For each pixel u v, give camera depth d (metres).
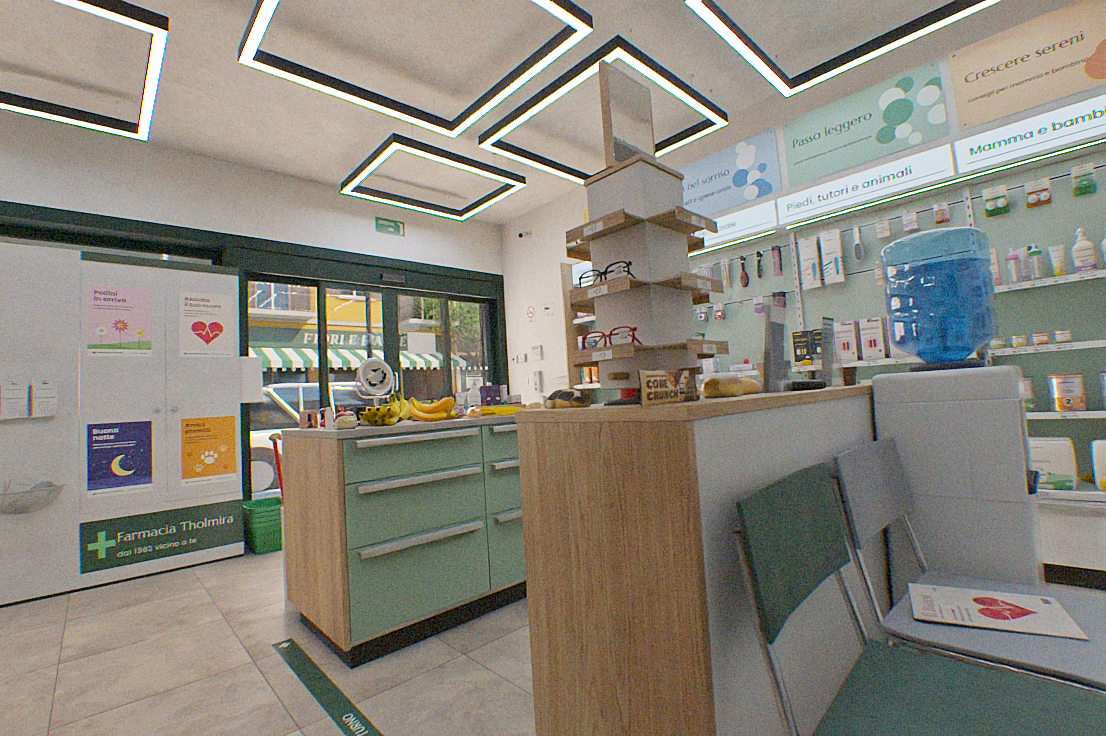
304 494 2.092
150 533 3.050
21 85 2.771
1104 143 2.189
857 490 1.149
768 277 3.446
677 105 3.507
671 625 0.770
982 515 1.244
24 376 2.726
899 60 2.878
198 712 1.585
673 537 0.769
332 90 2.783
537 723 0.999
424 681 1.720
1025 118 2.326
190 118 3.252
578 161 4.273
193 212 3.667
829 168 3.158
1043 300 2.416
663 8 2.588
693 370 0.933
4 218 2.982
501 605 2.315
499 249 5.684
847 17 2.710
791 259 3.332
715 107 3.301
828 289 3.161
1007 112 2.513
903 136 2.859
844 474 1.096
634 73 3.121
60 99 2.931
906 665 0.875
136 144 3.456
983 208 2.589
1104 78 2.246
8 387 2.653
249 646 2.043
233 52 2.684
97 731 1.493
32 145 3.070
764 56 2.792
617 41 2.594
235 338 3.487
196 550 3.206
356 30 2.601
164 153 3.569
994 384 1.230
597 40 2.804
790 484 0.909
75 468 2.840
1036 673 0.838
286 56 2.753
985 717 0.715
